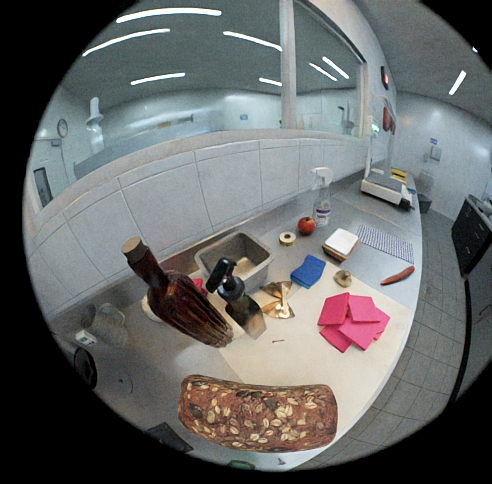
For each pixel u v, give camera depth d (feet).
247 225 1.607
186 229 1.163
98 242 0.537
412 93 5.676
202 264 1.029
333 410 0.189
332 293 1.130
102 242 0.570
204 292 1.061
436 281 3.233
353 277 1.252
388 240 1.655
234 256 1.426
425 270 3.856
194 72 5.697
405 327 0.681
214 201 1.276
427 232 5.914
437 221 6.810
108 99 2.851
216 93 10.139
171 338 0.677
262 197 1.686
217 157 1.128
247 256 1.511
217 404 0.212
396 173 5.362
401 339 0.606
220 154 1.132
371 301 0.852
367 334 0.621
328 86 10.411
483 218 1.966
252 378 0.539
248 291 1.147
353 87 9.267
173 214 1.027
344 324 0.720
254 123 14.631
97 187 0.466
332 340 0.727
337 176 2.898
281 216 1.974
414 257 1.330
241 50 4.416
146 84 4.361
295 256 1.545
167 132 1.193
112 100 3.313
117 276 0.705
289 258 1.523
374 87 2.925
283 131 1.630
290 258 1.522
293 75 1.301
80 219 0.375
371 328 0.654
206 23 1.617
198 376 0.365
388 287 1.077
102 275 0.572
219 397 0.252
